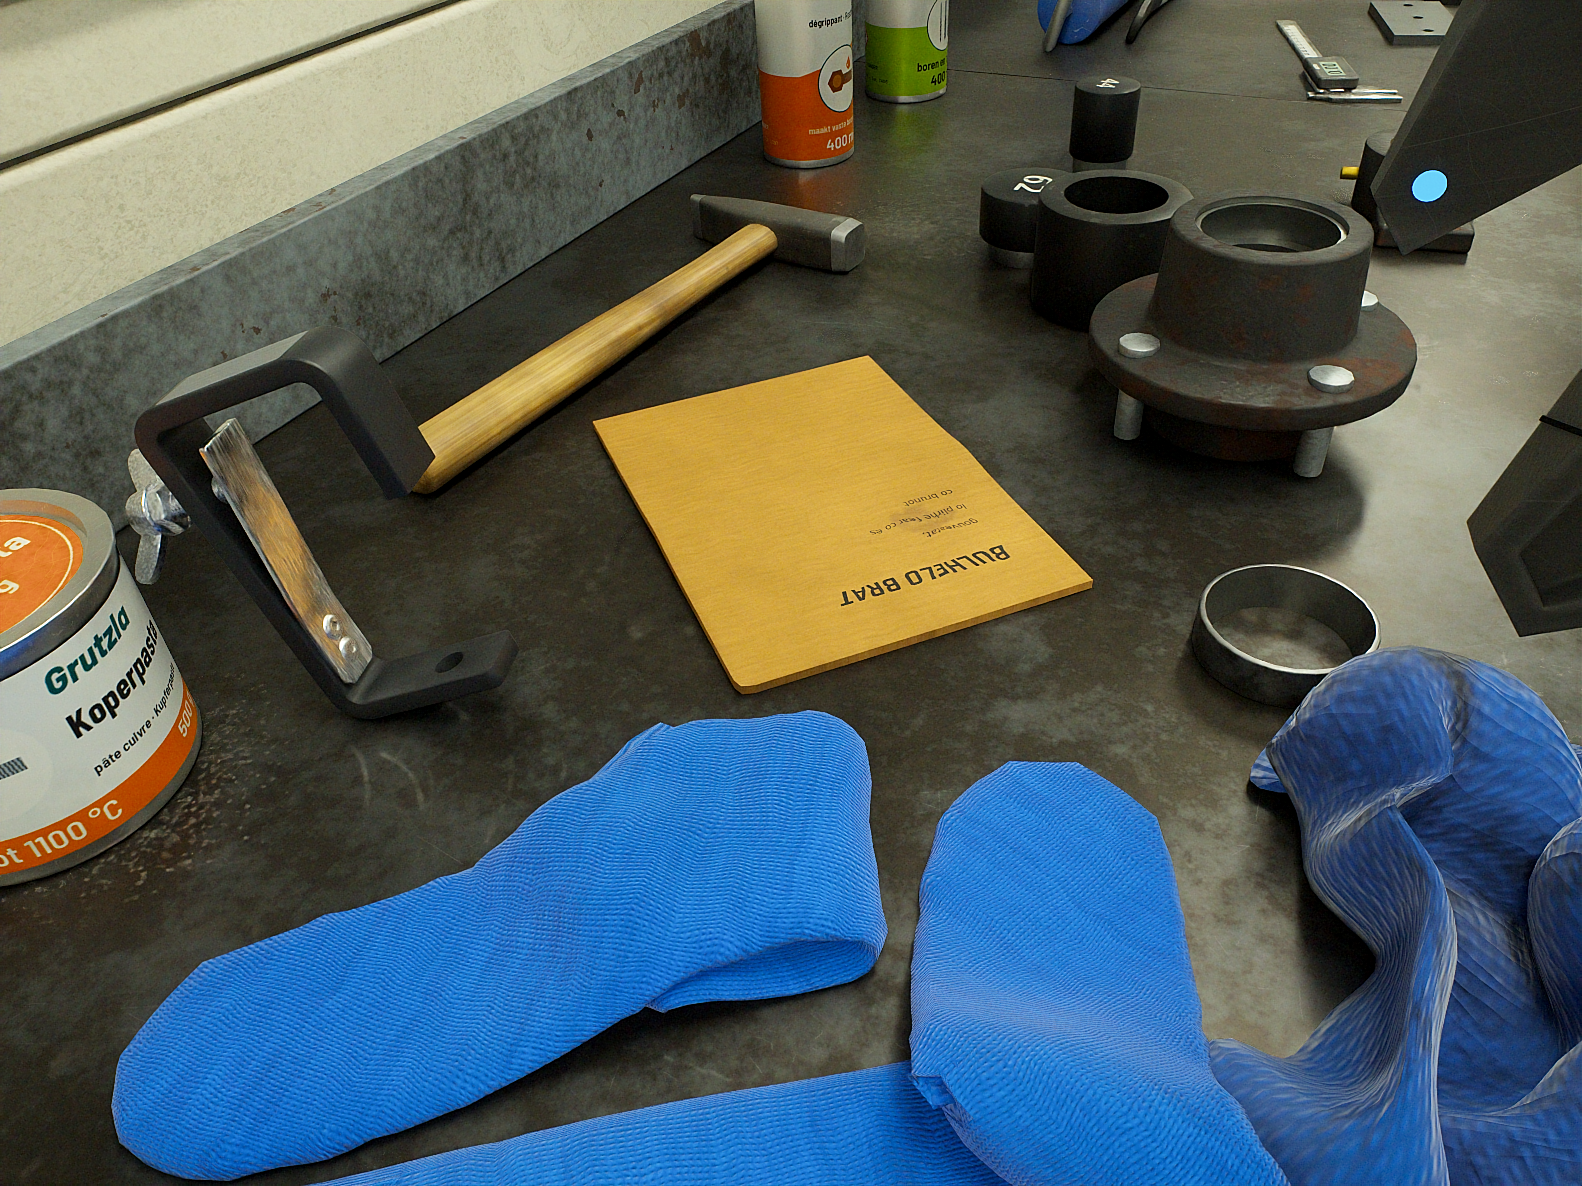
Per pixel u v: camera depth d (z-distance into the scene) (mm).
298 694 446
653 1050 325
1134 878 351
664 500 525
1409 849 297
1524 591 109
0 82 464
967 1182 285
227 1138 303
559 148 738
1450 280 666
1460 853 336
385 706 426
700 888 332
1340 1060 302
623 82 778
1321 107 907
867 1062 320
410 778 410
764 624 457
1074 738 408
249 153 571
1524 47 166
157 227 539
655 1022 332
